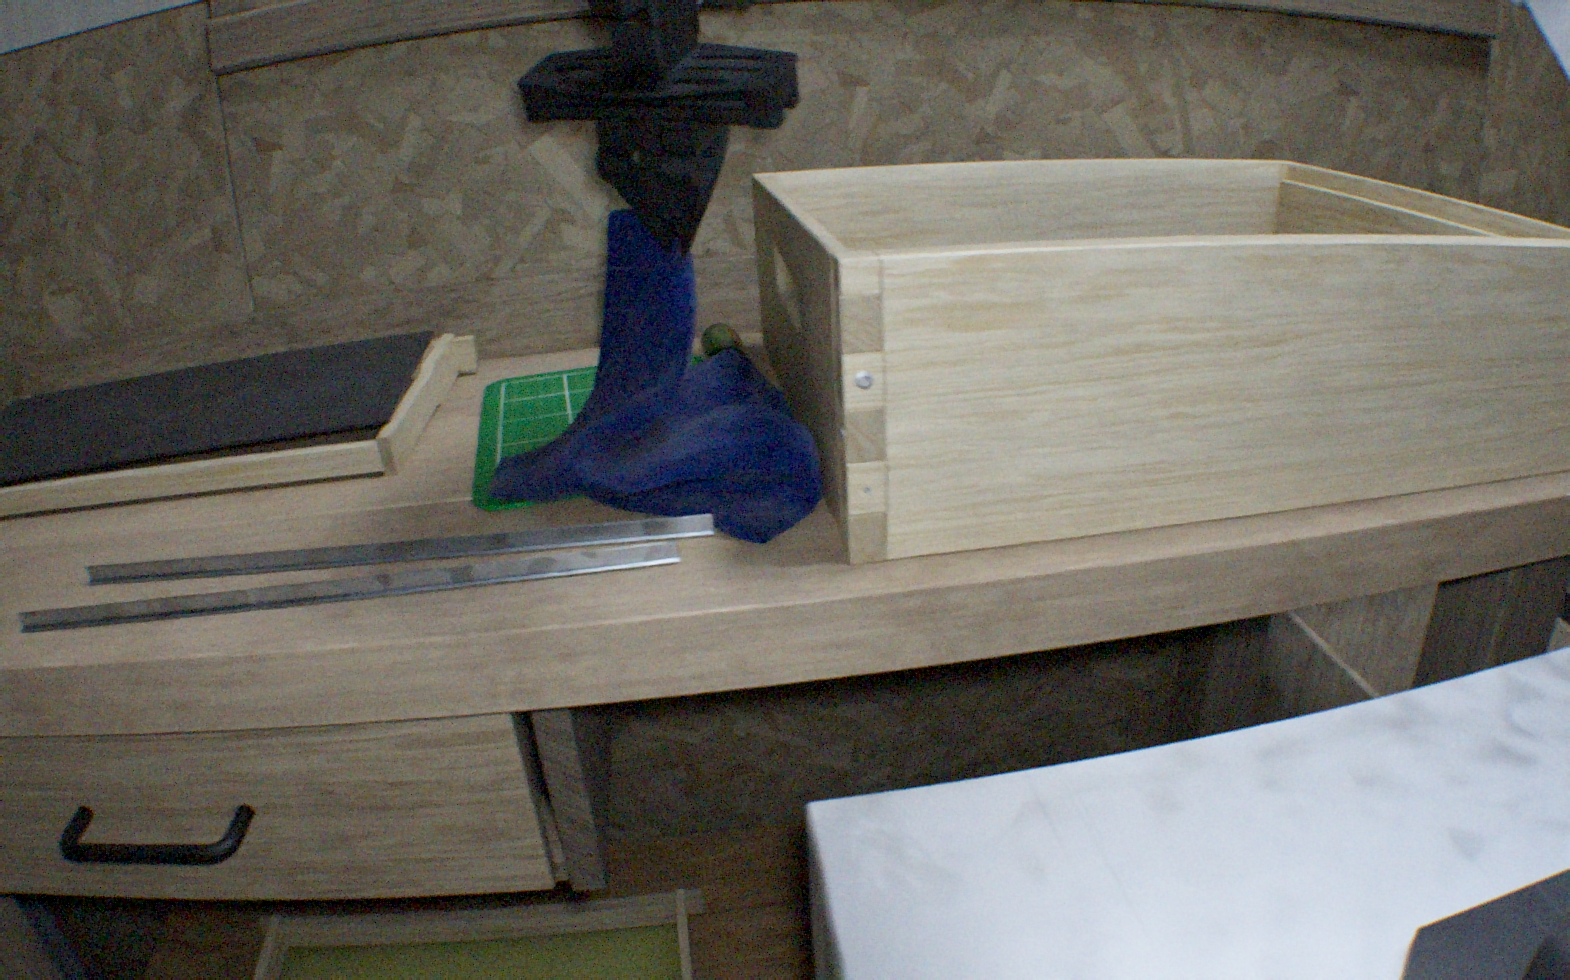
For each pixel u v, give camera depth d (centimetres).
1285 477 49.1
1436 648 64.3
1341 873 32.5
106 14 71.3
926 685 109.0
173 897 49.3
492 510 56.2
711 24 80.1
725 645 45.3
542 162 82.9
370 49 77.0
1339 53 86.5
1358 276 45.1
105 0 70.8
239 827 45.7
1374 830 34.3
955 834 37.2
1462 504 49.0
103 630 44.6
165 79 74.7
